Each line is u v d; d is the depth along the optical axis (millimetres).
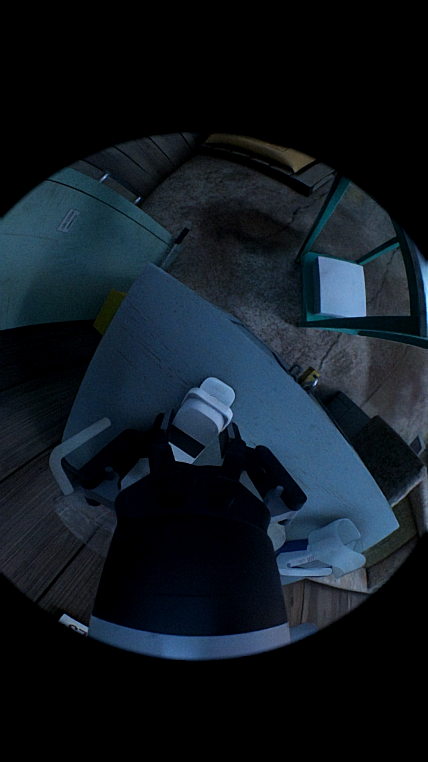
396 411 829
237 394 210
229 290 935
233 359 200
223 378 209
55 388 481
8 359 400
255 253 832
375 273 648
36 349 509
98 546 286
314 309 718
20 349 457
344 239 644
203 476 115
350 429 669
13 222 172
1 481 232
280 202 672
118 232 504
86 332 769
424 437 769
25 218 195
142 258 728
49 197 196
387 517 196
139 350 226
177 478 100
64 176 164
